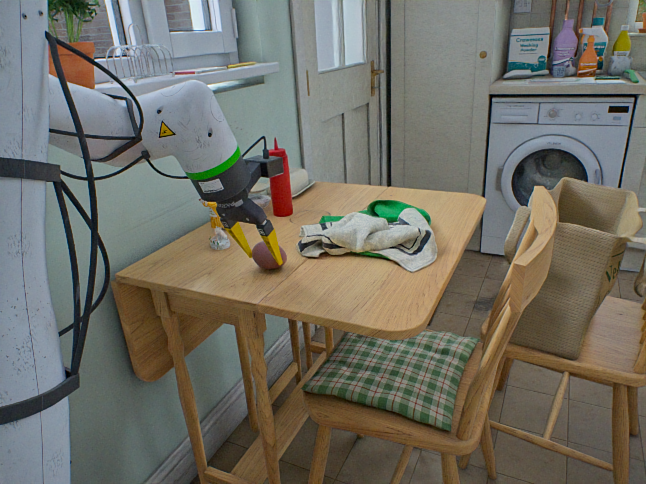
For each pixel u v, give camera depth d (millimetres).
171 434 1356
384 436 981
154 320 1172
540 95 2350
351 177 2314
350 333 1232
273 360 1798
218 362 1516
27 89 357
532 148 2350
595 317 1292
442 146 2566
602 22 2410
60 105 636
